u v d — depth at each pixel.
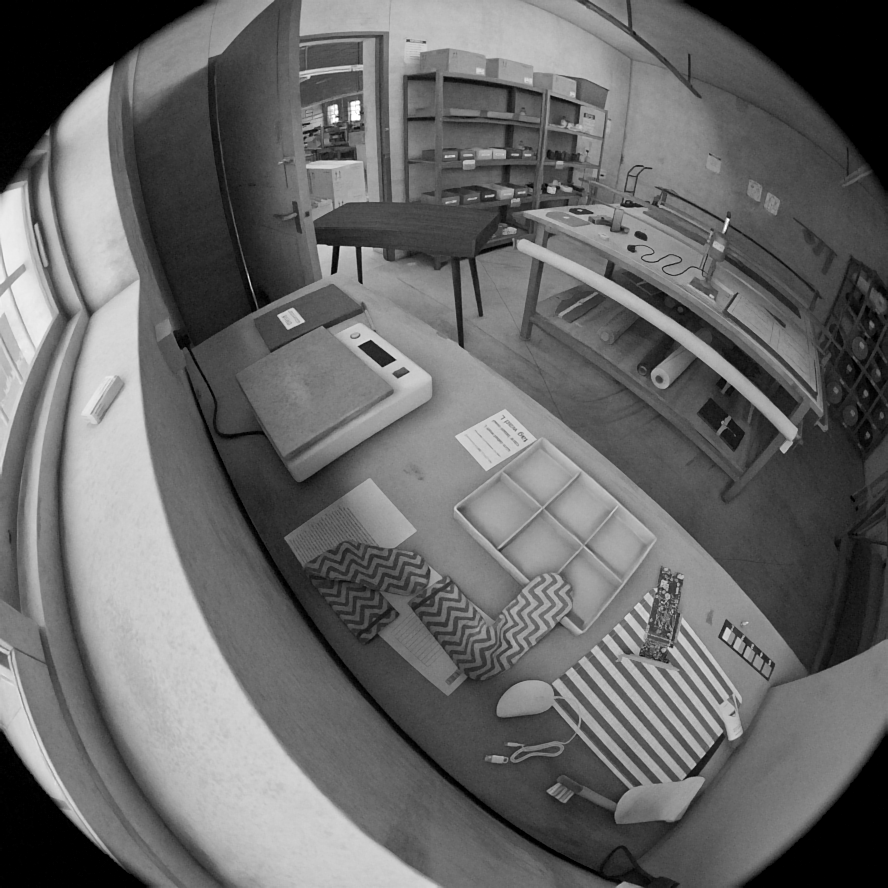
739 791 0.195
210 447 0.646
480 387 0.757
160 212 1.254
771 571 1.319
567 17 1.030
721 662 0.423
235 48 0.454
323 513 0.591
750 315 1.109
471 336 2.229
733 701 0.364
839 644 0.752
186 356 0.850
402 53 1.251
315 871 0.081
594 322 2.044
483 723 0.410
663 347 1.833
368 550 0.548
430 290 2.559
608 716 0.400
